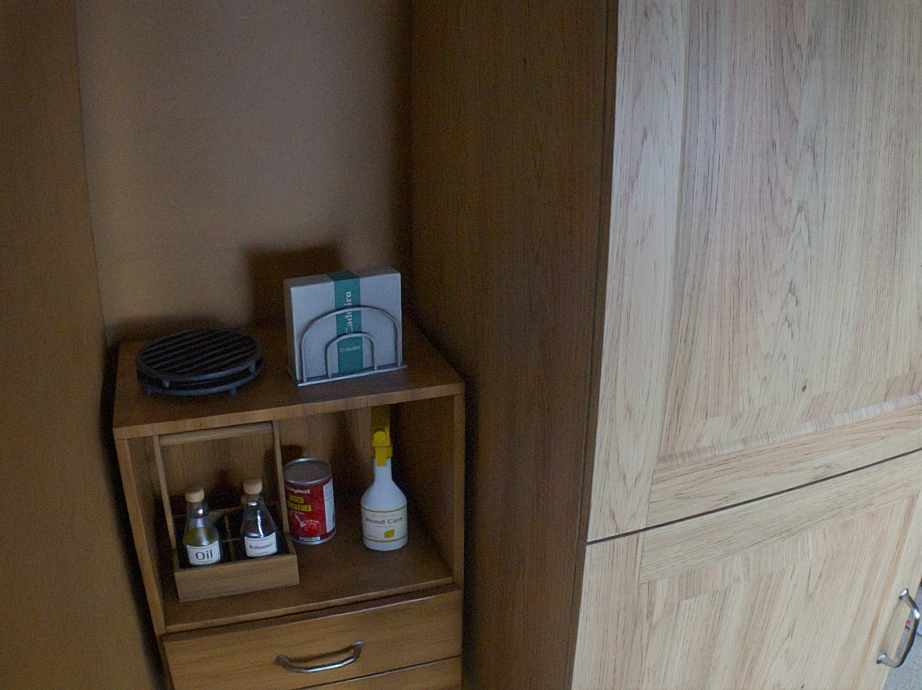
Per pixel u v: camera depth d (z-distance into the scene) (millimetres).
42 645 460
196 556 1089
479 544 1148
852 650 1086
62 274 795
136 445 1062
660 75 690
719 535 891
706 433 841
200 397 1014
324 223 1252
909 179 831
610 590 859
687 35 688
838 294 842
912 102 801
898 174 823
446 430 1114
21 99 616
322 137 1210
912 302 891
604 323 748
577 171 760
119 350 1157
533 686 1002
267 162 1194
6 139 549
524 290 908
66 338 779
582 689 899
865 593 1046
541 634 960
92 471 843
